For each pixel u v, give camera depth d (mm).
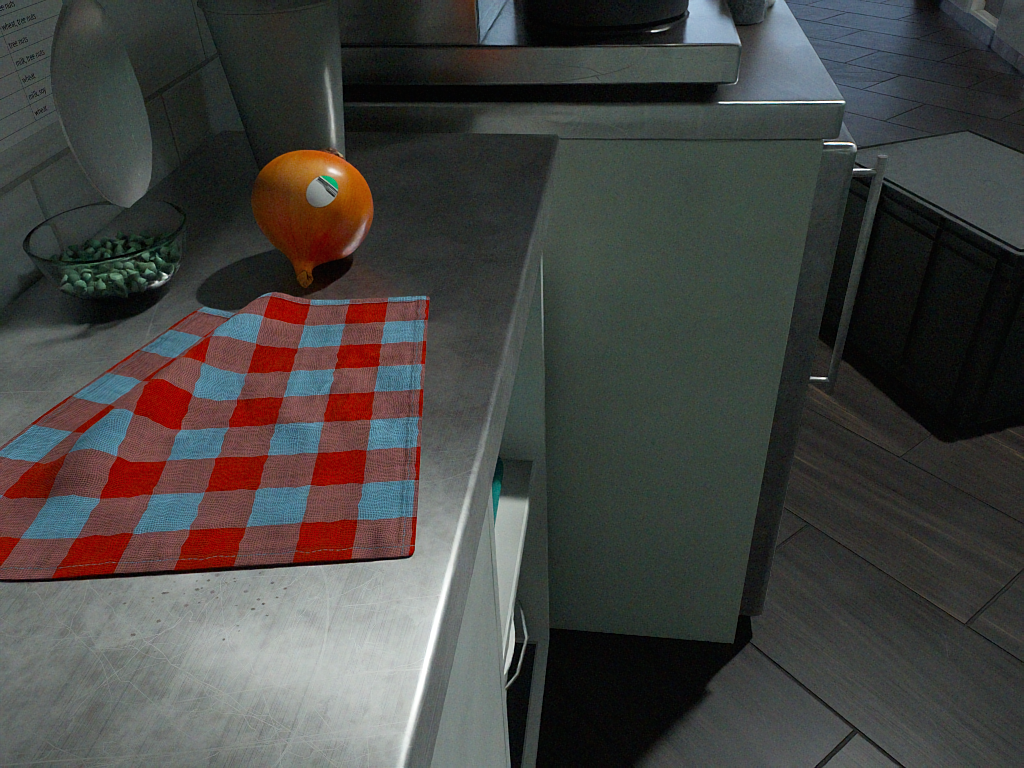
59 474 430
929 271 1837
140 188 389
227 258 644
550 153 803
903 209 1877
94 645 353
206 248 659
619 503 1261
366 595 368
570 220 1007
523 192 728
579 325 1090
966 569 1526
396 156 811
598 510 1275
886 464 1762
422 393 488
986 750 1250
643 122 928
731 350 1083
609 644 1419
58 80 333
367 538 394
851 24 4770
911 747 1256
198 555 389
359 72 956
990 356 1752
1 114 586
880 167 988
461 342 534
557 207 1000
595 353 1112
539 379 1007
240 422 472
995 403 1844
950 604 1464
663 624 1405
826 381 1166
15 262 605
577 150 957
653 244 1012
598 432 1188
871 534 1602
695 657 1392
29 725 324
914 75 3946
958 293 1774
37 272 627
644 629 1419
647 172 962
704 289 1038
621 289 1052
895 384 1989
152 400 465
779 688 1341
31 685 339
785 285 1021
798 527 1624
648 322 1075
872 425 1868
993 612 1448
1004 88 3729
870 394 1960
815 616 1452
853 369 2045
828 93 916
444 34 920
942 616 1444
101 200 699
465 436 456
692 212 982
